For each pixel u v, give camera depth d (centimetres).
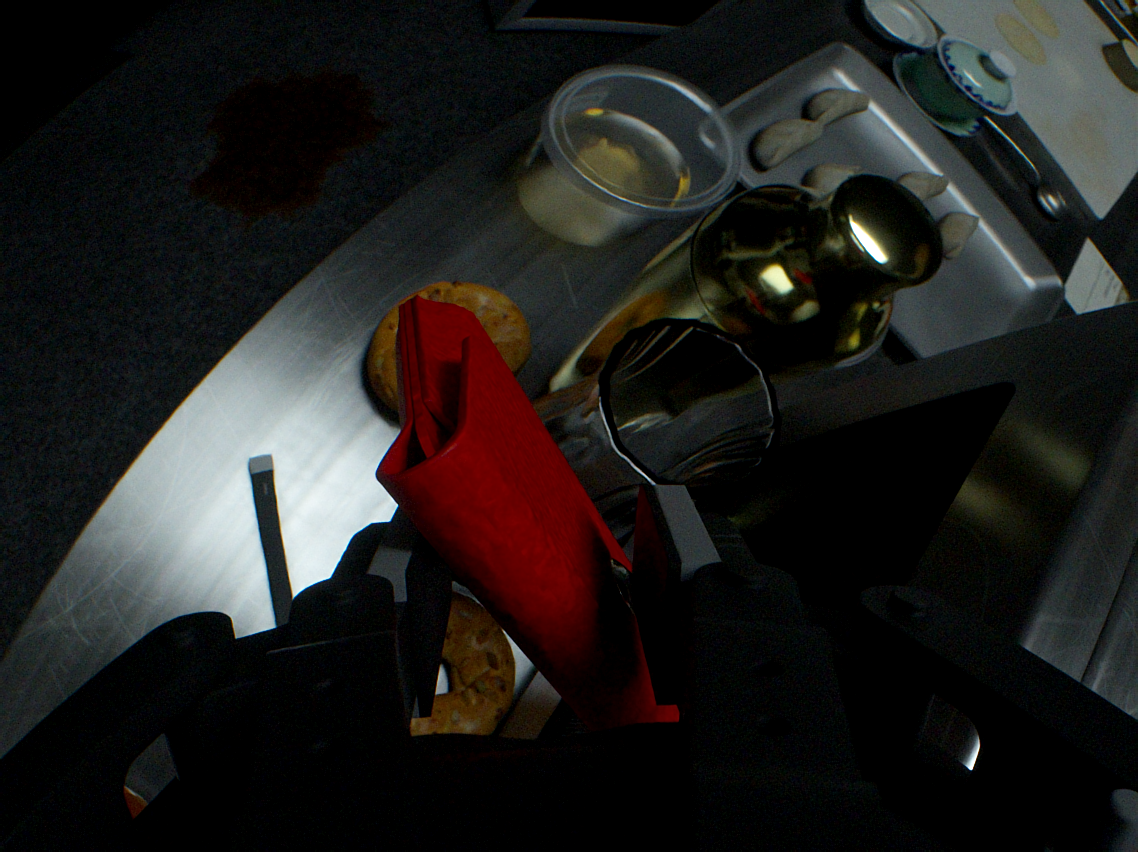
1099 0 72.4
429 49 83.6
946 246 53.6
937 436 27.7
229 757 7.8
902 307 53.6
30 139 35.2
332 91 76.9
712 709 6.3
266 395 30.0
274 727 5.4
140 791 30.3
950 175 53.2
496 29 87.9
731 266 24.4
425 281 33.3
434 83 88.1
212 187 72.5
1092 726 8.1
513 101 99.0
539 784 6.3
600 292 39.7
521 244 35.9
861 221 22.1
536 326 38.0
